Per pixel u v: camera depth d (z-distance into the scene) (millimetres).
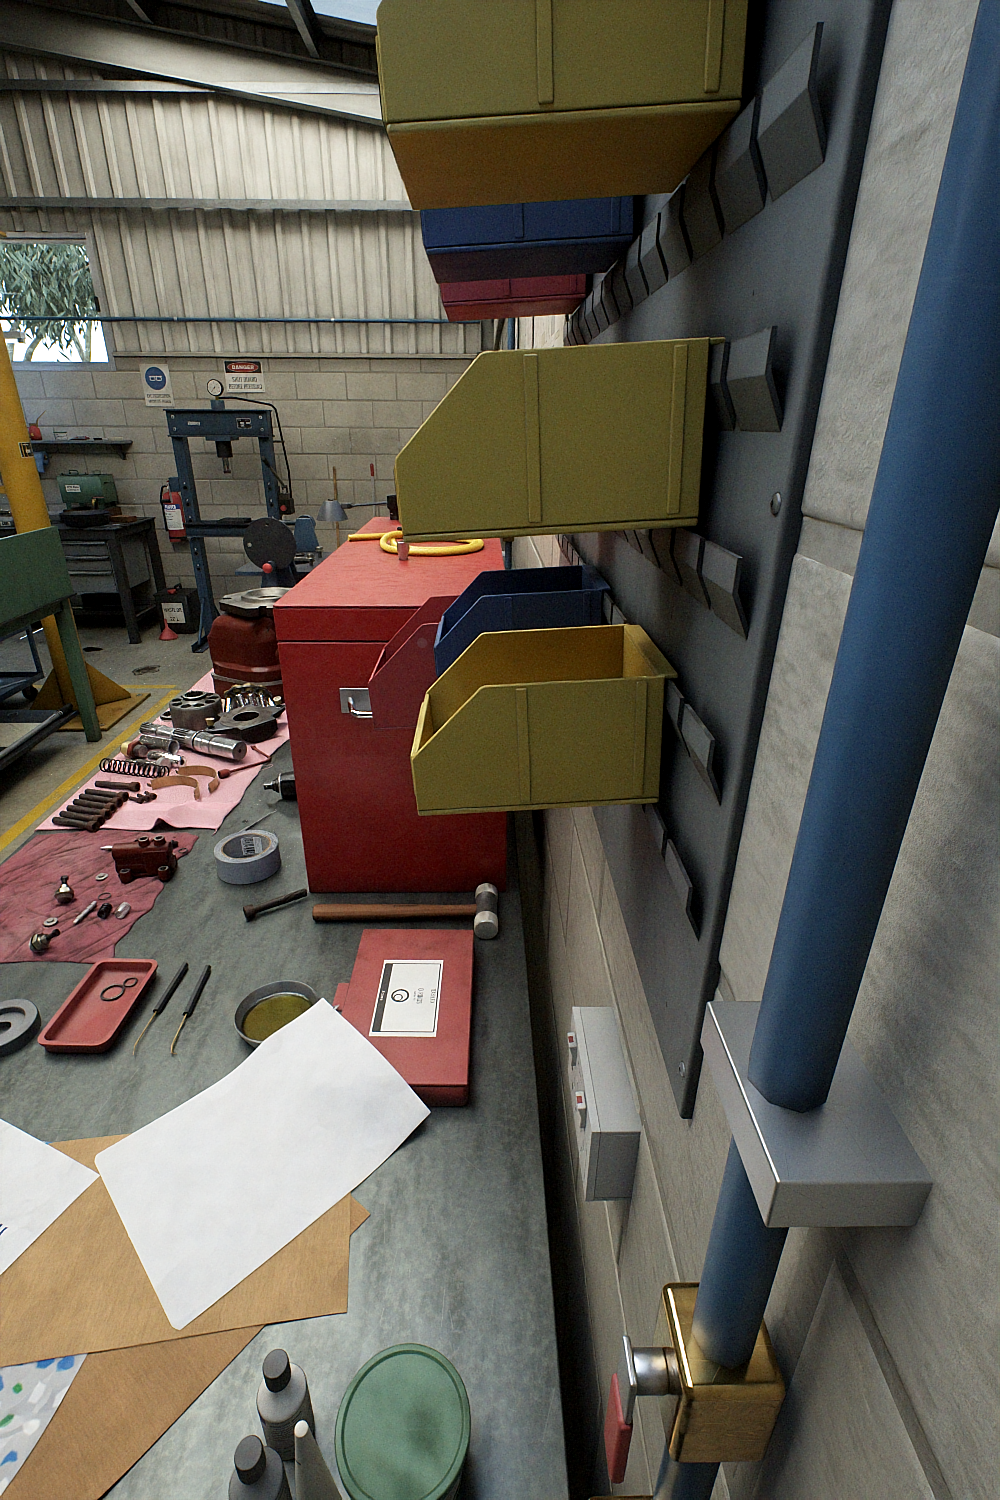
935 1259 171
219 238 5206
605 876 633
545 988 1237
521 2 253
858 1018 206
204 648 5581
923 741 145
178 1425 568
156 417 5697
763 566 262
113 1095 846
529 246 458
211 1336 623
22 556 3276
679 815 374
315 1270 671
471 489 313
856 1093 194
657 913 421
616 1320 583
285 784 1489
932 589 131
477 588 652
